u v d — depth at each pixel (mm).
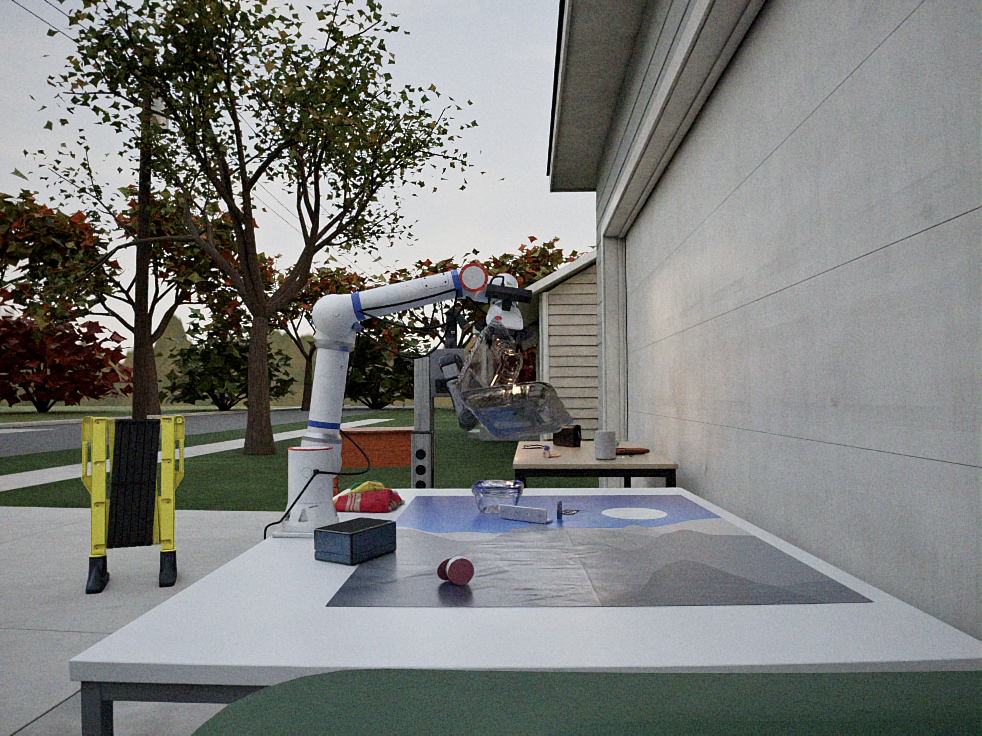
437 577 1303
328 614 1083
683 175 3314
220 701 884
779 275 2065
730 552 1488
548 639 971
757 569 1340
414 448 3715
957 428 1189
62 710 2258
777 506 2076
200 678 875
